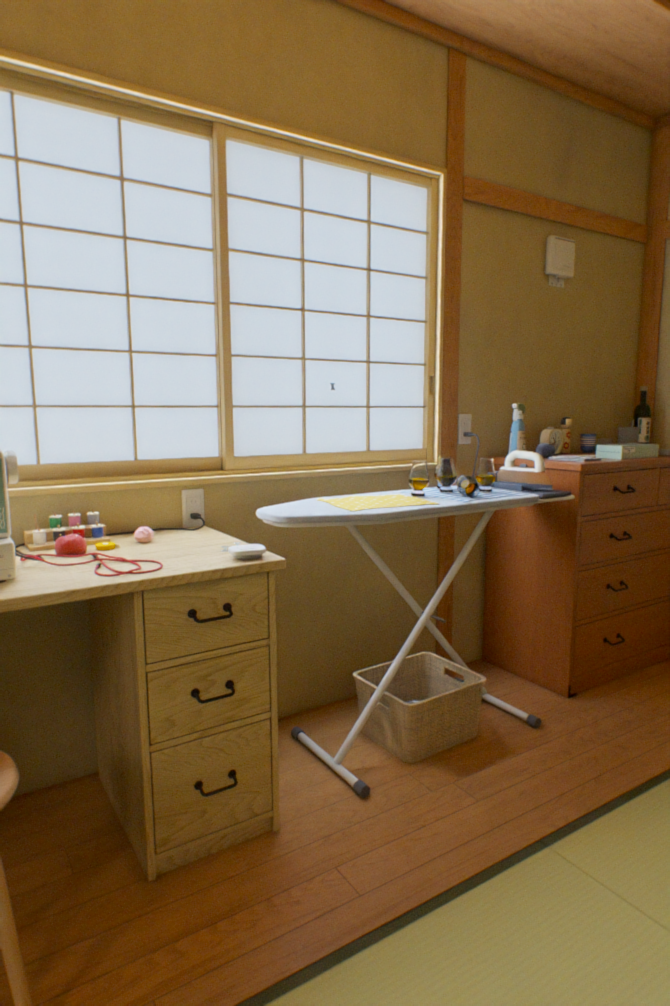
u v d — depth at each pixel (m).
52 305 1.744
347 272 2.199
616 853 1.540
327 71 2.020
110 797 1.744
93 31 1.649
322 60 2.007
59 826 1.647
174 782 1.454
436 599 2.014
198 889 1.428
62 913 1.361
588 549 2.327
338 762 1.876
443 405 2.445
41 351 1.743
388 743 2.001
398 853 1.542
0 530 1.330
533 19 2.164
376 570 2.377
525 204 2.538
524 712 2.200
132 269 1.846
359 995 1.167
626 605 2.506
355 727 1.905
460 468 2.546
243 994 1.170
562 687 2.386
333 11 2.006
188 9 1.769
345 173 2.147
